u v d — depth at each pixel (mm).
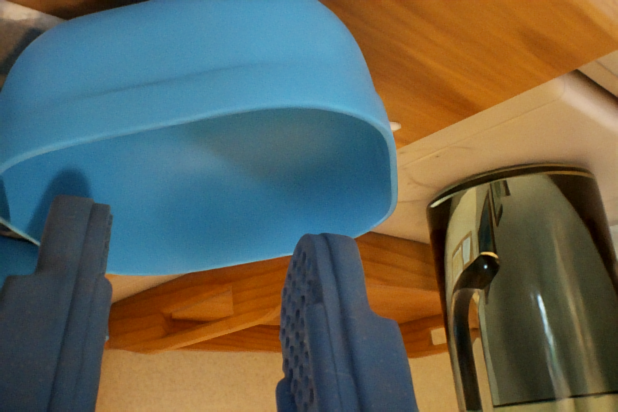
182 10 149
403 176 367
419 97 238
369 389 112
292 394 136
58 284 111
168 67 142
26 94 147
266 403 745
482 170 371
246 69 138
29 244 317
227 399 709
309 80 139
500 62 221
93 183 217
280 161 230
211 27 145
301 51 143
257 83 136
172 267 227
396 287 461
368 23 192
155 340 525
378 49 206
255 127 223
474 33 203
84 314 109
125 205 226
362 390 111
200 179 233
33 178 184
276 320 687
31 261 306
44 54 151
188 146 227
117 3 172
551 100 297
